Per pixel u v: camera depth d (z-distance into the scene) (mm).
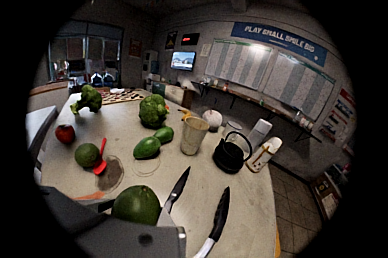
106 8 686
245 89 1393
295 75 817
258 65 1114
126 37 1558
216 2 932
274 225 109
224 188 200
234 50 1230
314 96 708
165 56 2148
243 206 160
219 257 68
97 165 147
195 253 74
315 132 812
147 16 1529
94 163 135
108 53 1521
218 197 176
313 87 682
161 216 59
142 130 322
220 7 961
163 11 1417
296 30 508
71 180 89
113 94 576
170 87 1869
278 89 1058
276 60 917
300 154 1048
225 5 896
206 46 1478
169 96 1976
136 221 52
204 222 124
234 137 419
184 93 1721
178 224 114
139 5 1082
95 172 129
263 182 233
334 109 501
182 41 1677
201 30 1379
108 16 863
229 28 1102
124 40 1572
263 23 763
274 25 681
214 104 1739
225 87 1347
